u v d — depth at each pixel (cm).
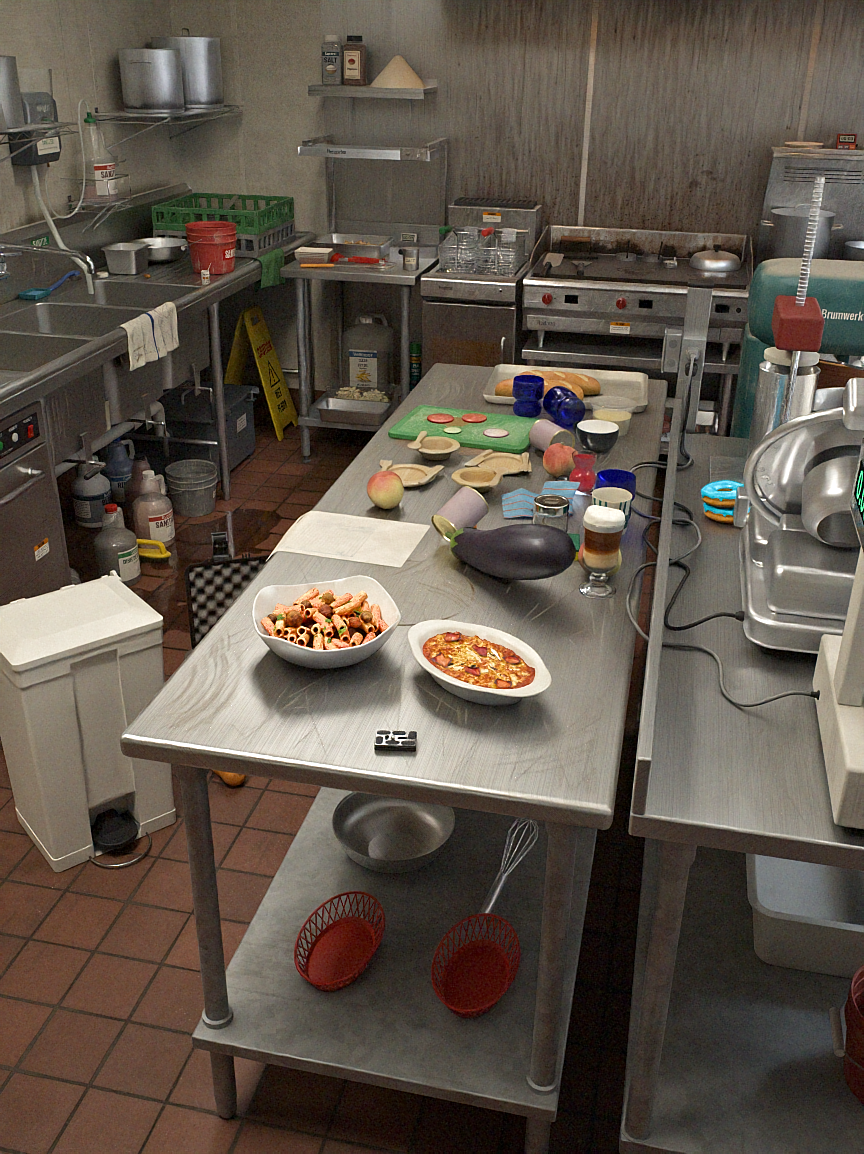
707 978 209.6
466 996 200.7
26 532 320.5
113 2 459.8
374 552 217.8
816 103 466.7
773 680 176.9
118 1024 225.0
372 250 491.9
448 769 154.3
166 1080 213.2
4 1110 206.8
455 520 216.1
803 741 161.7
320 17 495.2
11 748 263.6
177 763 160.2
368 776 153.5
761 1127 181.2
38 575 329.4
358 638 175.3
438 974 202.0
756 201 488.4
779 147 448.8
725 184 488.2
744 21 459.5
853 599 147.7
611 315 449.6
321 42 499.7
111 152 471.6
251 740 159.9
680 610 197.9
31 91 410.8
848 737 144.4
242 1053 191.0
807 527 182.9
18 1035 222.2
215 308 436.8
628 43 472.5
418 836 239.8
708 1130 180.5
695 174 489.1
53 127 369.3
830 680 157.7
